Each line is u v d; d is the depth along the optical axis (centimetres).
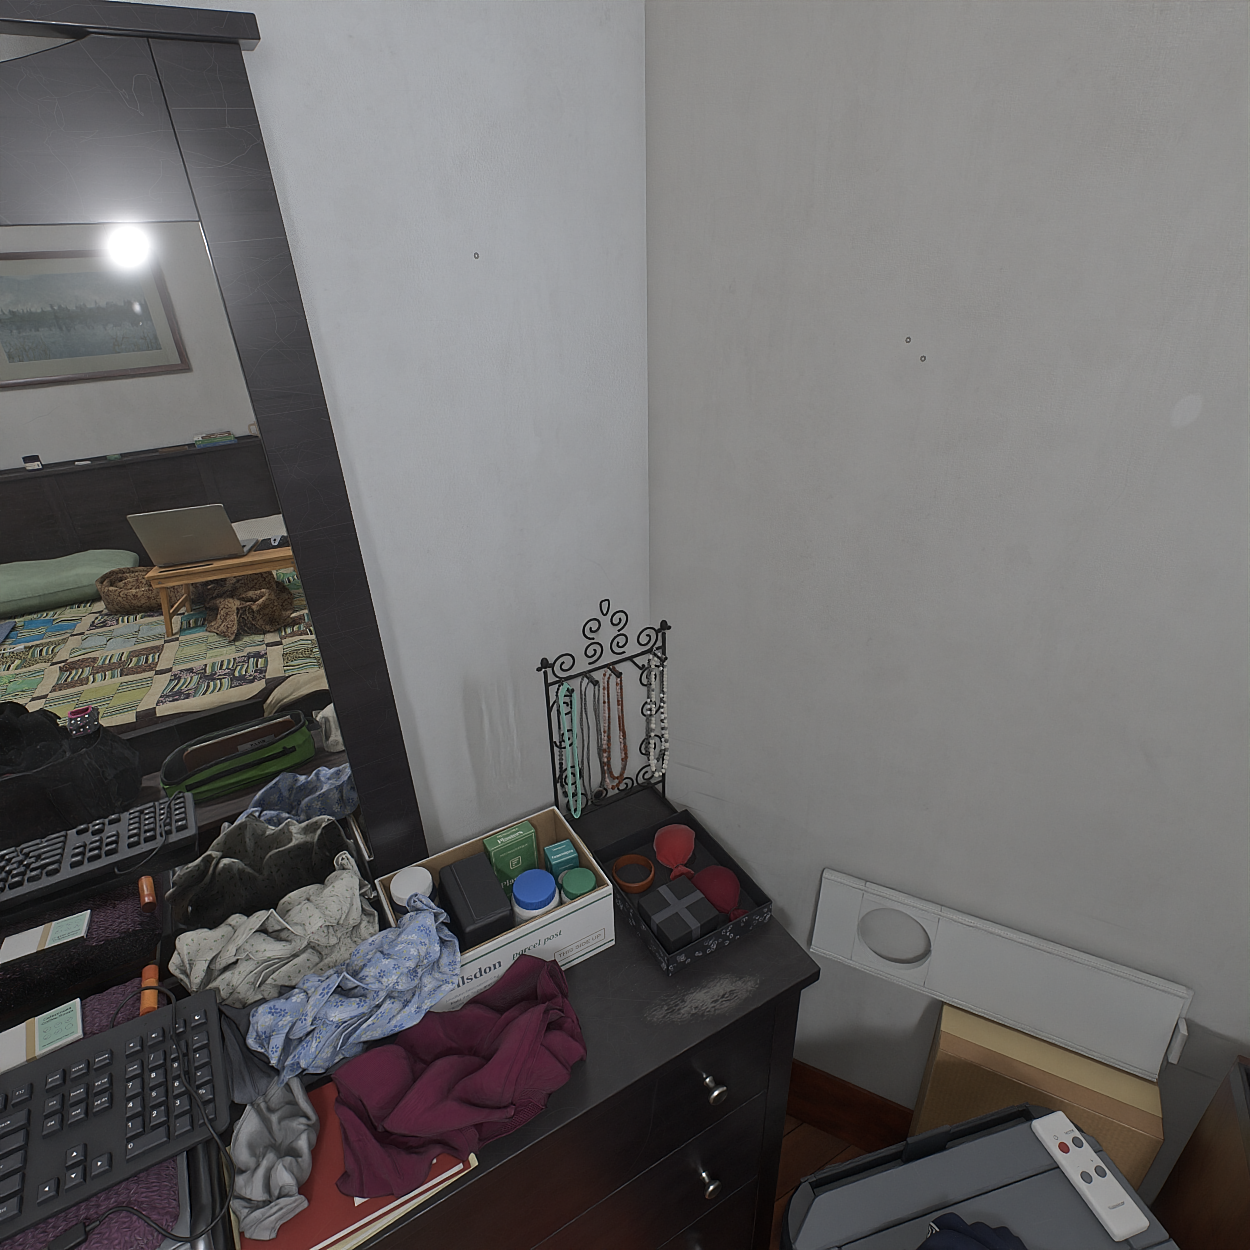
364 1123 86.4
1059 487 94.5
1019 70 79.2
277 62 76.3
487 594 112.5
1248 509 87.7
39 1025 88.3
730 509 114.5
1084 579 98.1
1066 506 95.1
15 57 68.0
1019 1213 92.2
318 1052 86.7
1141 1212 91.0
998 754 114.2
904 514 103.9
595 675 129.5
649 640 119.2
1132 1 73.9
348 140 81.6
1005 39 78.6
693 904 111.0
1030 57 78.4
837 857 136.5
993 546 100.9
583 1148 99.8
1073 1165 94.8
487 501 106.3
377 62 80.1
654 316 106.1
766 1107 122.8
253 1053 96.1
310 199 82.0
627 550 121.8
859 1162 97.7
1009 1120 103.4
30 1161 74.3
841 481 105.5
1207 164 76.6
